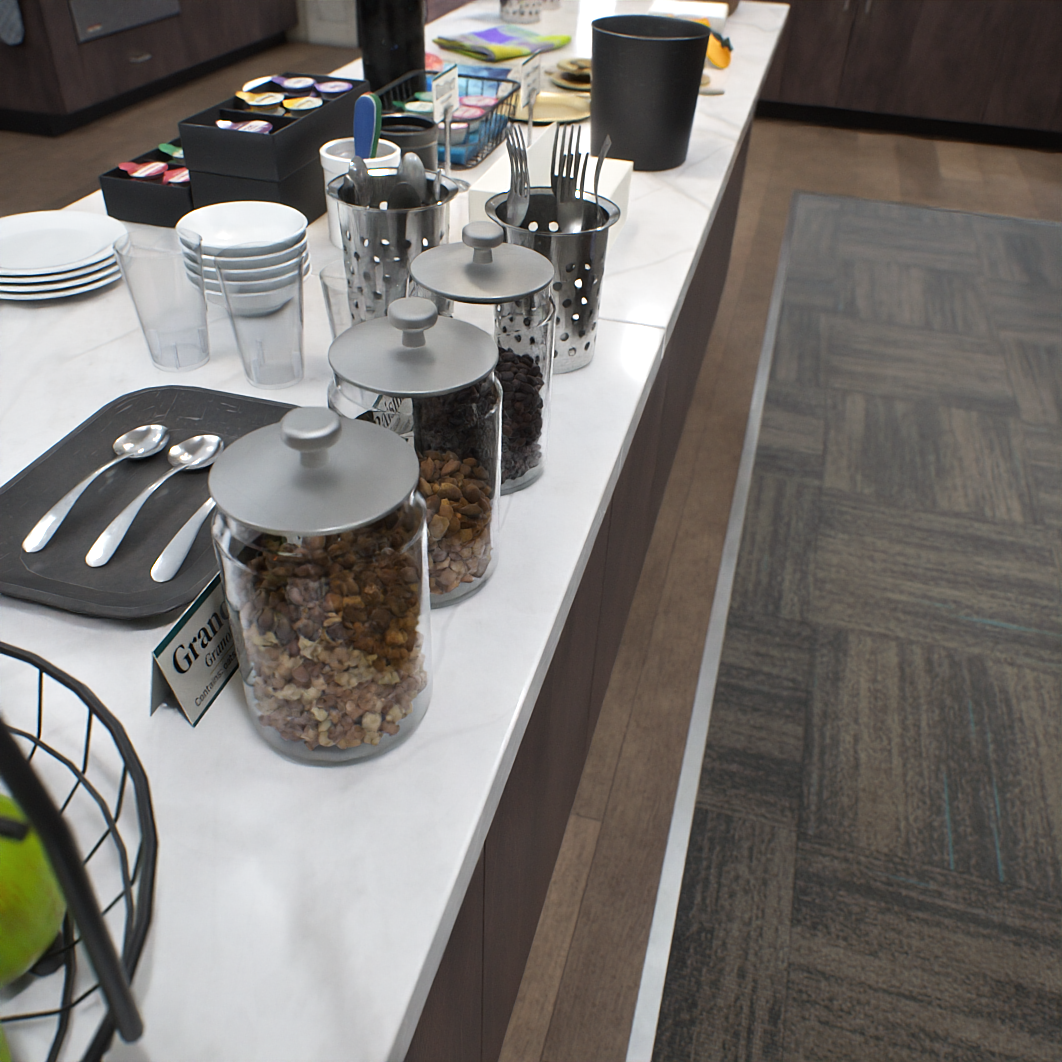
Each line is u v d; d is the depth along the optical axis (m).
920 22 4.406
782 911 1.406
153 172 1.116
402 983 0.425
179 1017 0.410
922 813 1.553
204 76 5.124
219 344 0.893
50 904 0.388
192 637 0.533
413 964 0.432
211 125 1.092
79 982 0.420
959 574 2.041
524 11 2.136
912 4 4.375
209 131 1.029
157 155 1.191
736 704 1.724
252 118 1.098
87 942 0.275
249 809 0.494
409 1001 0.422
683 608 1.922
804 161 4.334
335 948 0.437
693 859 1.469
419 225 0.829
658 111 1.295
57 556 0.639
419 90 1.511
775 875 1.453
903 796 1.578
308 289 0.997
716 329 2.933
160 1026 0.407
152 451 0.737
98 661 0.571
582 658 1.166
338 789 0.505
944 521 2.190
